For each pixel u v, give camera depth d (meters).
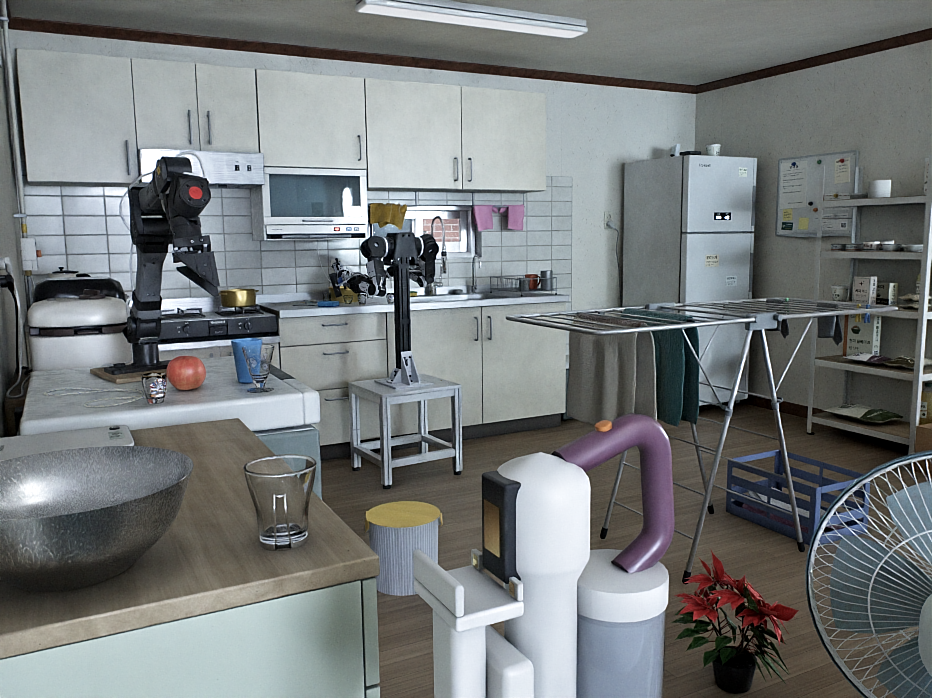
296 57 4.494
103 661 0.770
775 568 2.880
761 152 5.368
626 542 3.140
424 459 3.932
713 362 5.319
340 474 4.089
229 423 1.547
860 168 4.707
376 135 4.438
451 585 0.567
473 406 4.680
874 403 4.757
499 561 0.609
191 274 1.657
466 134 4.694
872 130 4.632
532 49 4.610
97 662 0.767
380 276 3.808
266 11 3.773
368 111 4.400
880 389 4.715
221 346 3.935
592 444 0.638
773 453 3.563
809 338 5.138
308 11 3.781
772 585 2.742
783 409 5.363
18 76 3.618
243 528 0.985
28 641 0.737
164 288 4.320
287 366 4.131
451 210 5.173
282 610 0.848
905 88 4.435
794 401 5.284
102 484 0.970
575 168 5.457
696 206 5.082
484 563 0.632
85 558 0.770
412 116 4.523
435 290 4.987
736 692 2.099
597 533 3.239
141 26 4.010
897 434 4.288
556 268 5.485
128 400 1.658
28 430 1.479
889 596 1.022
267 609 0.841
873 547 1.069
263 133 4.152
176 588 0.818
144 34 4.091
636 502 3.607
